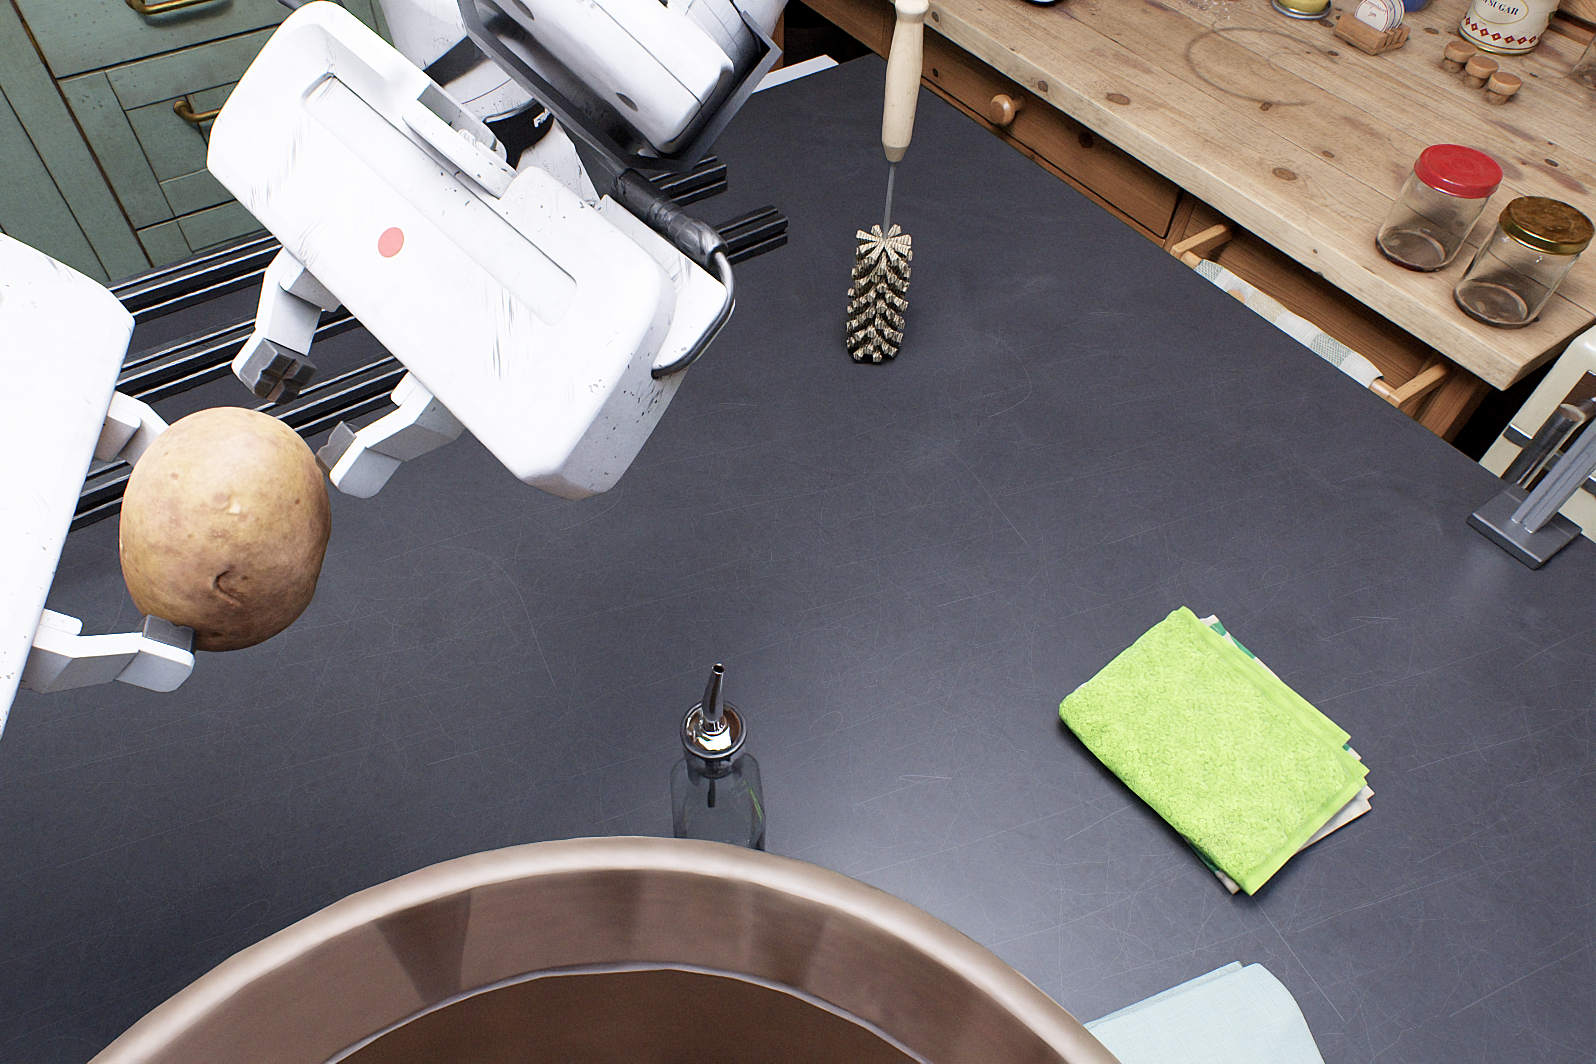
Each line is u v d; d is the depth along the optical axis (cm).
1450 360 106.0
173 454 32.7
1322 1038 60.3
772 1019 38.4
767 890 33.4
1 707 28.3
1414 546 83.3
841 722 72.1
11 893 63.3
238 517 32.7
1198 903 65.0
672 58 27.2
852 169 113.9
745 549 81.1
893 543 81.9
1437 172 98.7
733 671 74.3
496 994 37.0
